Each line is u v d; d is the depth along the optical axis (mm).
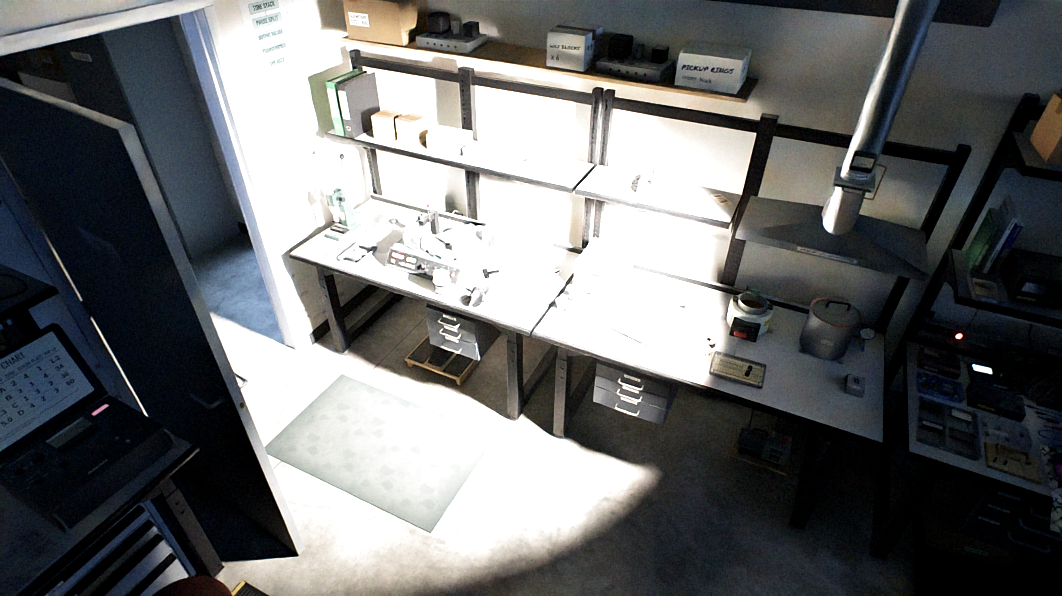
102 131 1578
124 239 1891
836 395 2523
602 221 3265
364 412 3449
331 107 3253
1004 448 2283
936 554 2777
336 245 3444
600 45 2785
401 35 2990
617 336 2819
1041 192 2395
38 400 2143
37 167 1979
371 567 2712
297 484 3062
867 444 2337
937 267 2634
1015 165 2112
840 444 2481
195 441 2695
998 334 2767
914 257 2334
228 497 2903
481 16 3045
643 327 2873
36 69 4378
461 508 2957
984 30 2201
